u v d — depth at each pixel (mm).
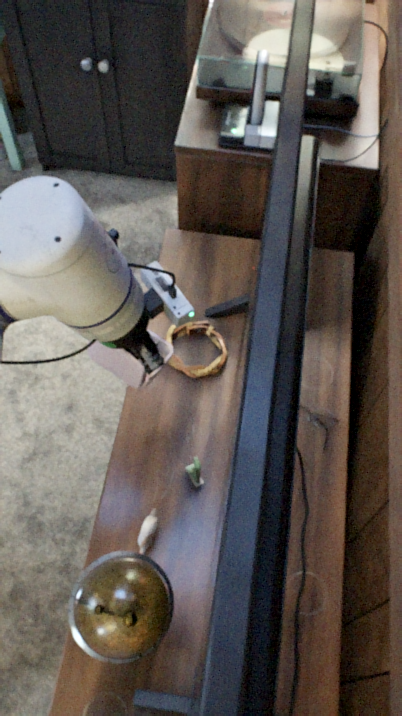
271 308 531
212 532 1053
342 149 1259
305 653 959
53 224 531
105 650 769
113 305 634
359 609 1061
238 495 446
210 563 1027
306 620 984
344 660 1115
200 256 1366
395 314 274
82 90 1989
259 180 1303
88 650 803
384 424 1073
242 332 1264
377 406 1142
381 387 1133
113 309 639
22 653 1490
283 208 592
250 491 447
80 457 1749
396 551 223
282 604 606
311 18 757
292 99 676
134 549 1036
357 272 1557
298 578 1017
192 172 1313
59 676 937
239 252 1373
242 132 1236
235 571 418
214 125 1290
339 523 1065
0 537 1631
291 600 999
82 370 1895
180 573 1018
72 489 1701
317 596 1003
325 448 1136
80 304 601
